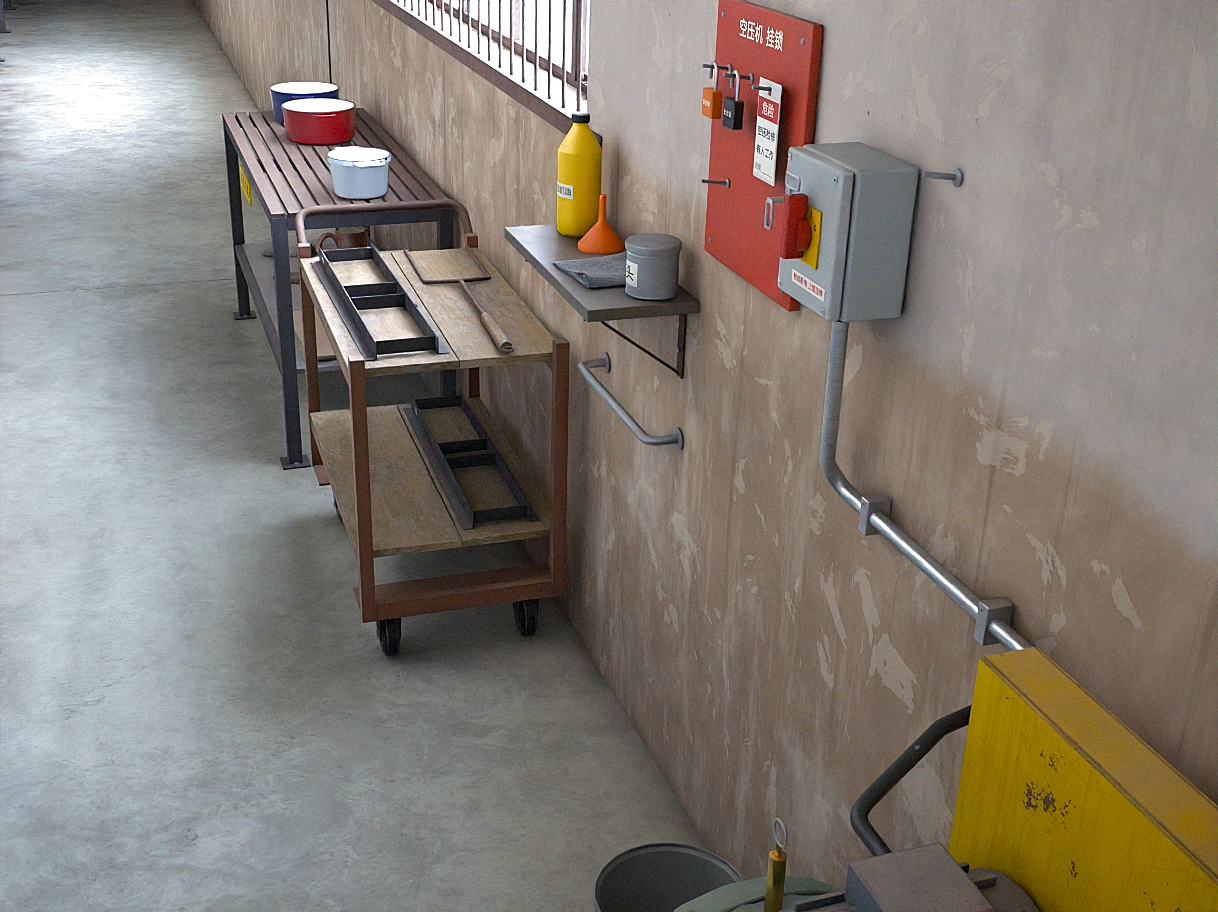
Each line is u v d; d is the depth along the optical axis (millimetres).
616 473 2949
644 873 2365
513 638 3337
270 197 4002
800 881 1787
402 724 3014
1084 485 1484
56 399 4561
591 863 2635
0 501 3900
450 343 3055
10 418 4414
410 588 3244
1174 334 1331
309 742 2947
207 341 5083
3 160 7452
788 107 1987
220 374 4798
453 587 3254
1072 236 1457
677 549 2657
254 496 3972
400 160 4463
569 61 3505
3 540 3699
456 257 3631
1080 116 1424
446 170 4122
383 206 3722
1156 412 1367
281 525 3819
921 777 1879
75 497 3935
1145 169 1343
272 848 2648
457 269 3539
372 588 3084
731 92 2161
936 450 1752
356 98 5431
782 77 1994
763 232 2109
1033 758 1354
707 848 2683
